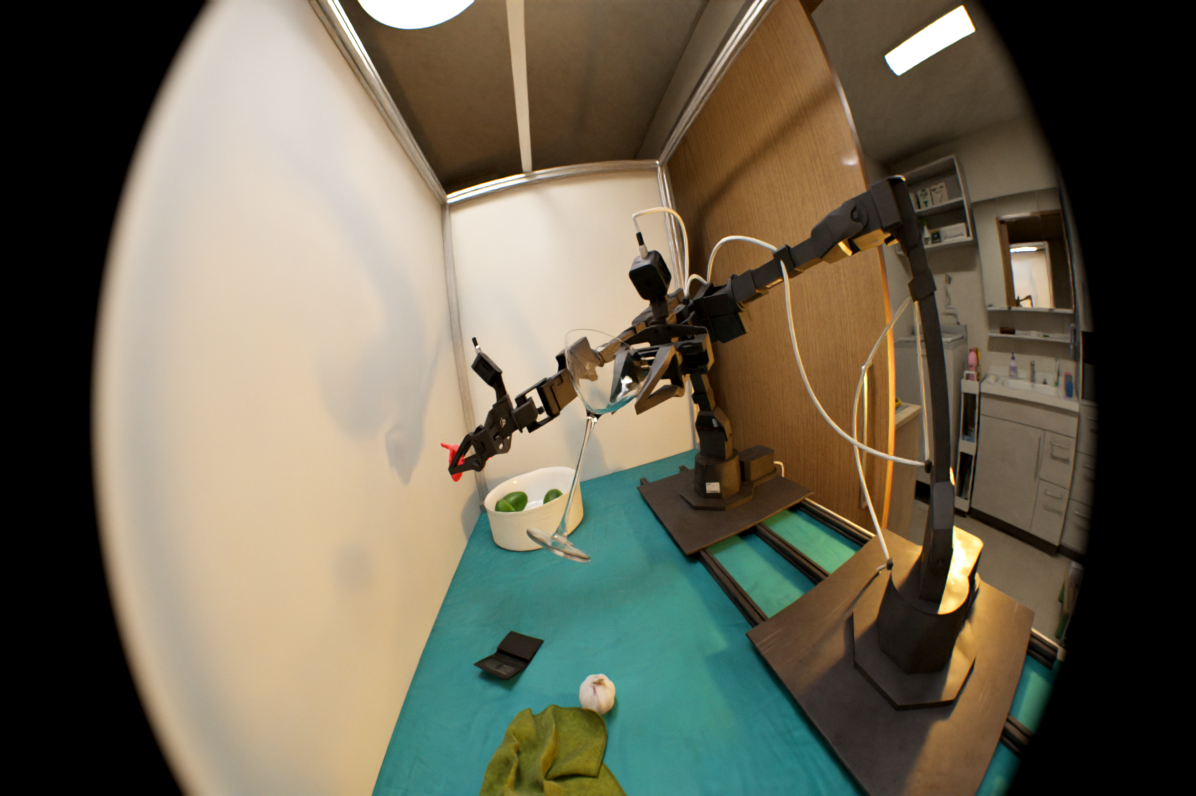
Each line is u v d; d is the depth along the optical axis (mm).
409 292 679
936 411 183
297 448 262
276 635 165
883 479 549
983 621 133
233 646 104
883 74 699
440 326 913
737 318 407
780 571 491
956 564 179
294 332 267
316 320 316
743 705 296
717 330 439
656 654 419
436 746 295
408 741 294
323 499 301
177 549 66
